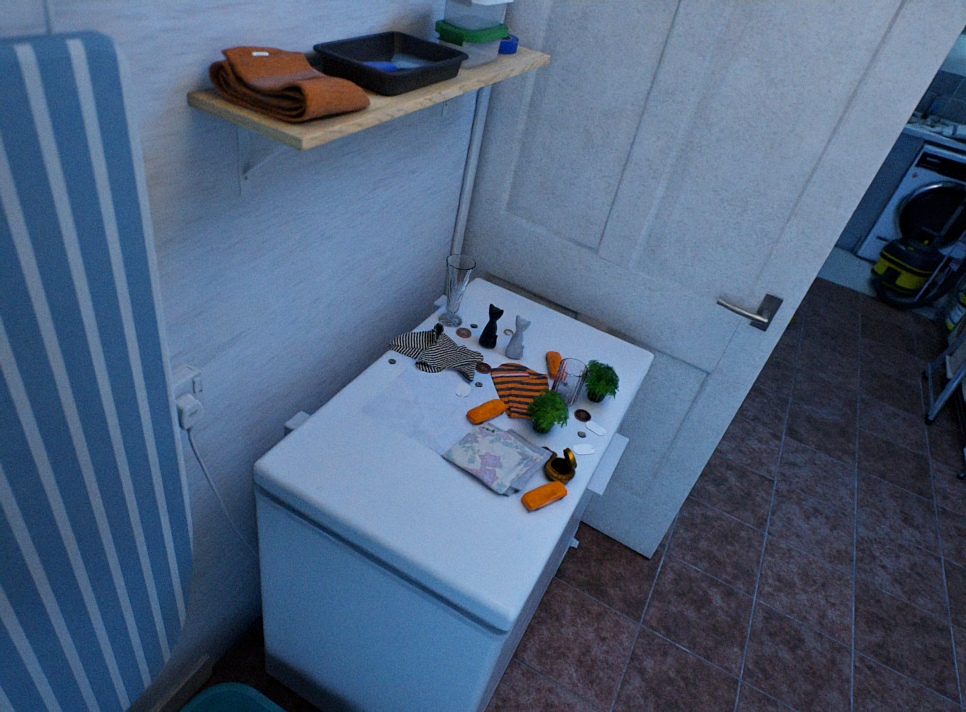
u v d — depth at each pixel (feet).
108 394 2.820
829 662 6.691
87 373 2.667
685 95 4.837
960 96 15.014
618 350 5.558
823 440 9.646
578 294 6.118
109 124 2.279
